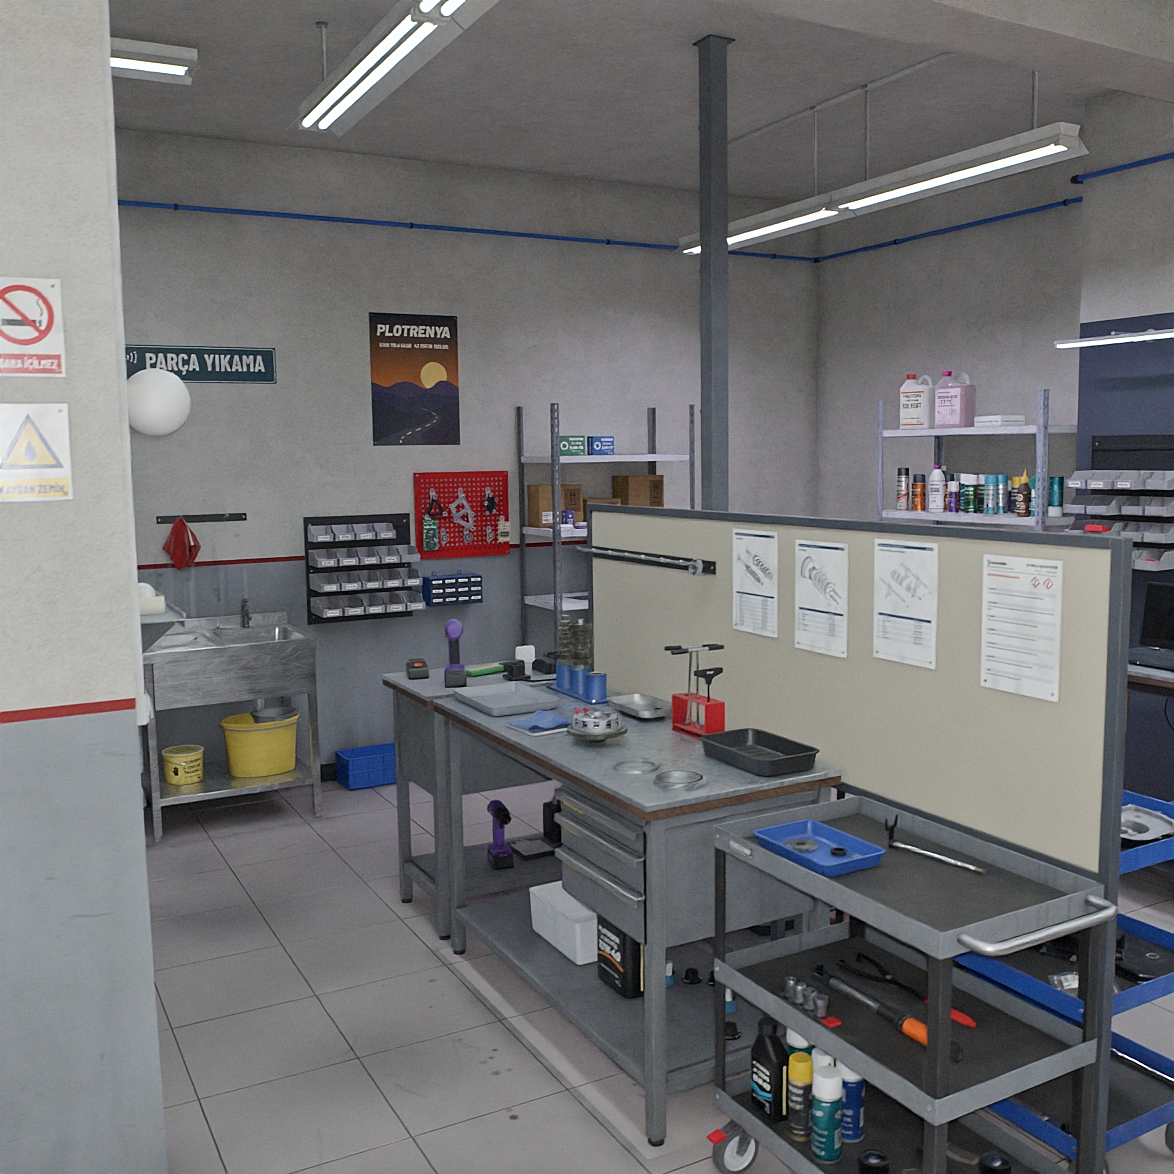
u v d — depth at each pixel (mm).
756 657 3324
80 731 2404
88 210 2321
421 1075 3213
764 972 2737
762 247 7205
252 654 5319
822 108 5198
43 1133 2437
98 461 2374
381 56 3627
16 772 2352
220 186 5629
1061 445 5866
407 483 6231
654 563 3773
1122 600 2248
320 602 6036
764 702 3305
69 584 2369
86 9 2284
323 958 3979
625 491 6684
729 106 5220
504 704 3840
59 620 2366
